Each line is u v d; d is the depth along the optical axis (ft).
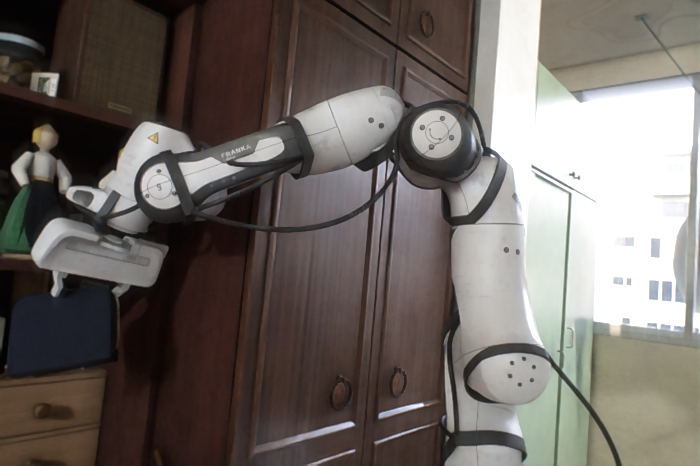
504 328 2.189
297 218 3.023
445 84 4.314
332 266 3.266
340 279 3.327
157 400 3.219
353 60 3.391
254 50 2.985
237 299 2.811
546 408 7.584
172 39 3.523
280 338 2.936
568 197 8.271
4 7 3.577
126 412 3.327
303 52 3.038
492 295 2.310
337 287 3.306
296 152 2.390
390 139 2.538
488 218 2.378
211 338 2.924
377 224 3.621
